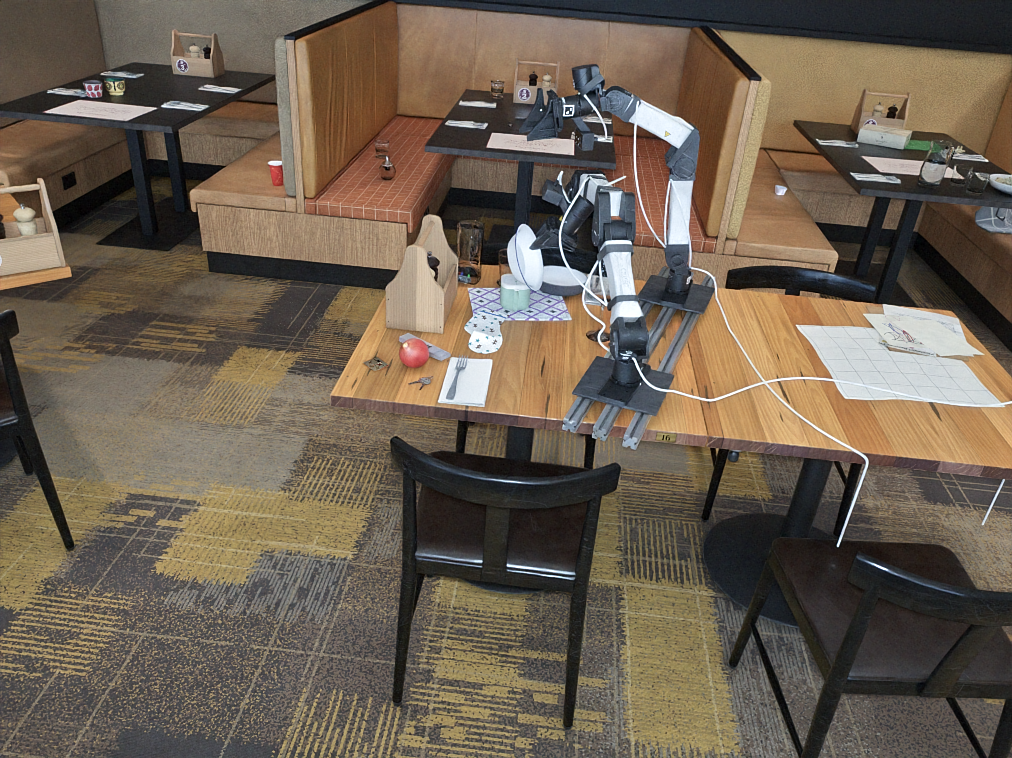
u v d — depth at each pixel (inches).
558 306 90.11
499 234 191.38
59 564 90.75
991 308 164.15
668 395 75.17
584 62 204.41
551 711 78.48
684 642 87.16
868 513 108.89
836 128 184.10
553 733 76.39
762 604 78.76
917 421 74.19
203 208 154.93
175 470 106.68
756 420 72.41
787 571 71.84
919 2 194.85
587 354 81.09
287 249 157.60
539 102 83.60
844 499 101.11
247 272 161.42
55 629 82.91
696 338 85.91
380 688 79.42
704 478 113.21
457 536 72.36
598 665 83.69
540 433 120.16
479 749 74.41
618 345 71.11
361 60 172.76
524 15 200.66
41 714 74.44
